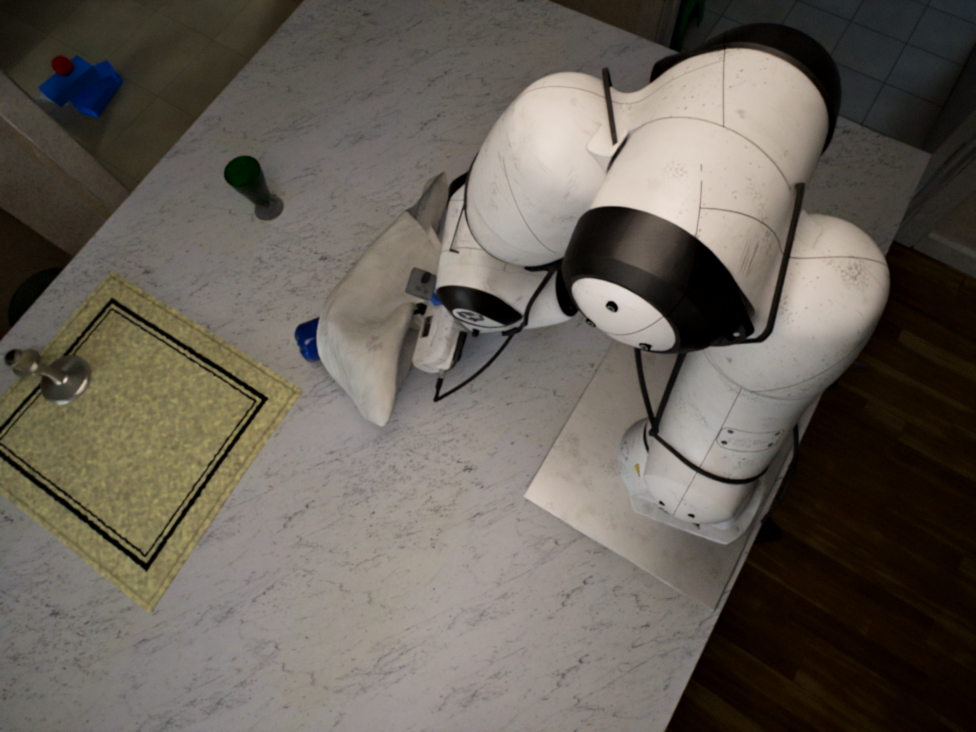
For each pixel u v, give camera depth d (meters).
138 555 0.970
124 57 2.287
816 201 1.110
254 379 1.057
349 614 0.927
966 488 1.606
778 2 2.185
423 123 1.220
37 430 1.050
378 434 1.016
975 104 1.560
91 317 1.116
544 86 0.392
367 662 0.903
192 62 2.257
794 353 0.388
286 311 1.101
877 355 1.739
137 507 0.996
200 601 0.946
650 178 0.329
